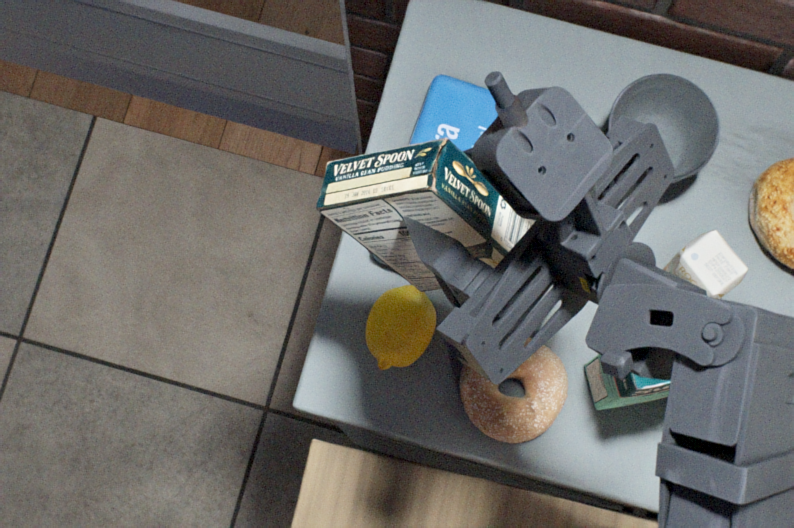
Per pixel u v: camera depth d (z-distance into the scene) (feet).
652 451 3.110
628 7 3.315
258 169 6.134
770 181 3.155
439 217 2.160
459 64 3.336
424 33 3.356
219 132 6.181
